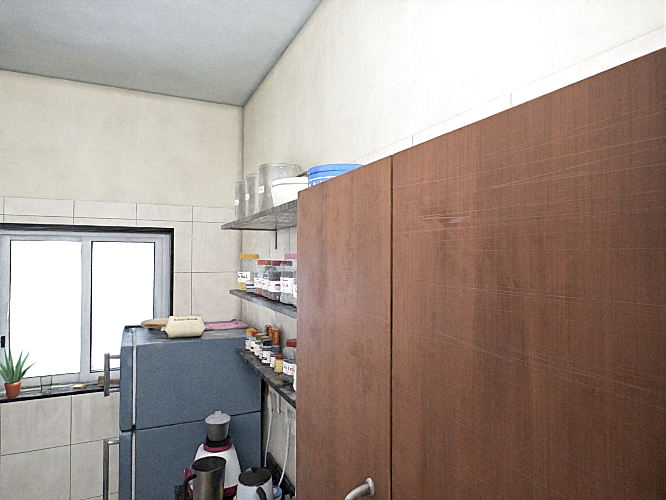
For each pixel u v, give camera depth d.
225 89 2.390
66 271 2.389
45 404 2.208
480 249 0.382
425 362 0.452
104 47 1.915
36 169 2.207
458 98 0.899
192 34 1.800
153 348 1.886
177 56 1.998
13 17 1.677
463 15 0.888
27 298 2.310
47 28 1.757
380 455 0.531
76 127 2.286
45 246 2.348
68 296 2.392
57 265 2.371
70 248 2.399
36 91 2.211
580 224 0.297
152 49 1.932
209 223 2.574
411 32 1.055
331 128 1.476
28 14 1.655
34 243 2.327
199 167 2.557
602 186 0.283
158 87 2.365
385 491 0.520
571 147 0.304
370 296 0.558
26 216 2.183
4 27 1.750
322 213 0.702
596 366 0.286
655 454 0.253
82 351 2.389
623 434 0.270
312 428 0.731
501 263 0.360
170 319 1.983
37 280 2.331
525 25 0.747
